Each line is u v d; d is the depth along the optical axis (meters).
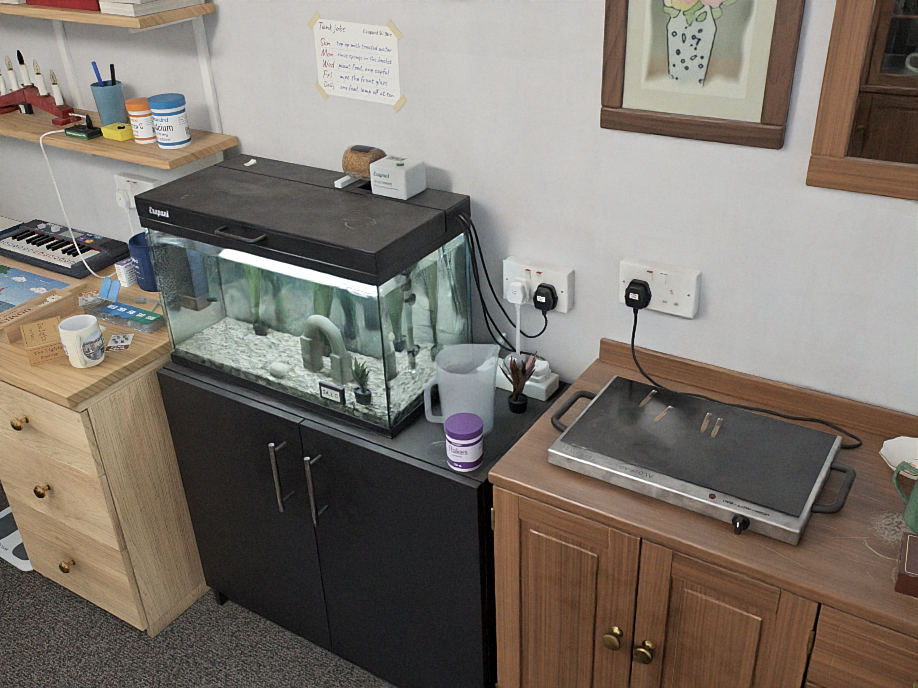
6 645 2.271
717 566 1.323
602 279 1.738
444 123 1.779
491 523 1.545
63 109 2.222
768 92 1.401
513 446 1.553
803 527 1.313
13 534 2.599
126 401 2.012
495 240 1.837
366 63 1.816
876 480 1.436
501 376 1.847
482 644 1.779
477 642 1.783
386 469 1.701
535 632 1.616
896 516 1.361
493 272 1.876
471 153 1.775
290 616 2.140
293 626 2.153
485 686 1.845
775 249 1.527
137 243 2.303
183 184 1.870
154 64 2.157
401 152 1.869
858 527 1.343
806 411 1.590
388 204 1.722
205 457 2.034
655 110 1.522
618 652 1.517
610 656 1.533
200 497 2.125
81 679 2.167
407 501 1.709
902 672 1.224
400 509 1.731
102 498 2.033
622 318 1.753
